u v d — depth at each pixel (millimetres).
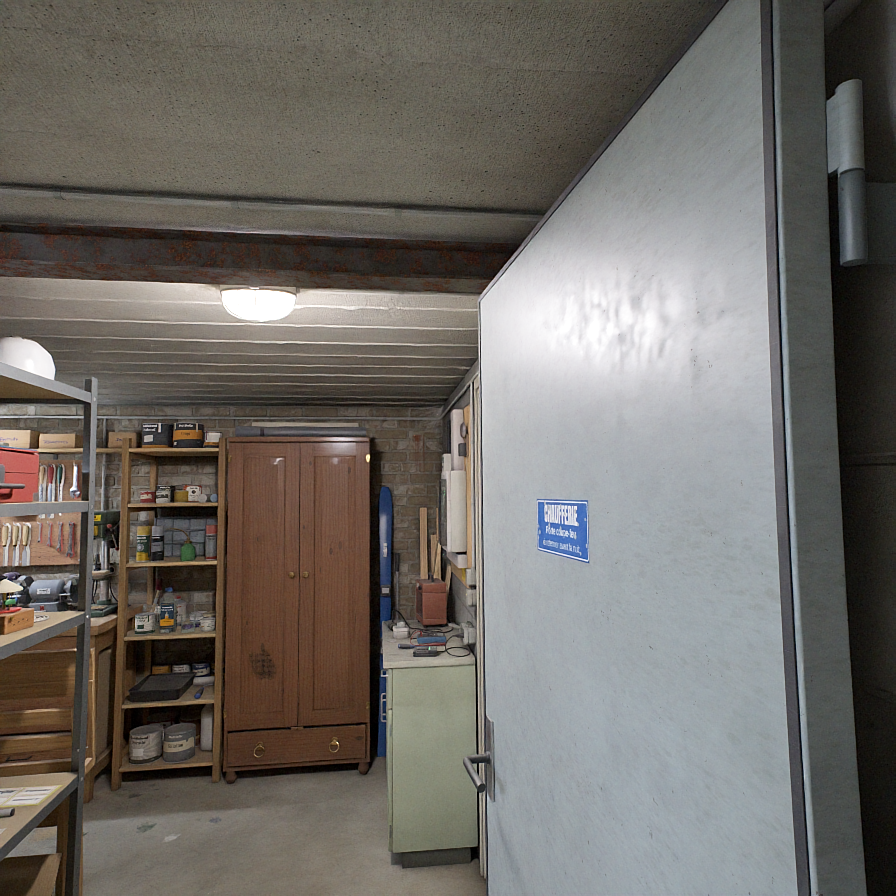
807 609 490
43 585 3804
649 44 841
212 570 4103
